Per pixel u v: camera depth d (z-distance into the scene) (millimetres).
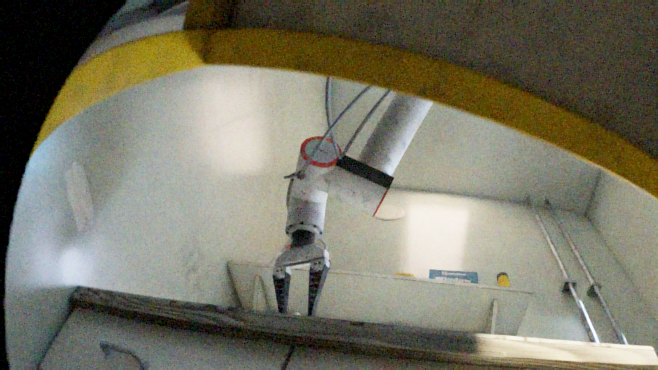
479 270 1528
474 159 2038
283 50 153
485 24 166
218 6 126
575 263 1699
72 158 302
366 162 569
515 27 166
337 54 158
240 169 1000
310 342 409
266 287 1083
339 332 416
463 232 1790
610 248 1892
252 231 1175
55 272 321
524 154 1999
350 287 1078
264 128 1097
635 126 204
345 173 559
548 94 196
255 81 929
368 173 570
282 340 408
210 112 743
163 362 354
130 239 549
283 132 1269
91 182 383
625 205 1729
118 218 496
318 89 1533
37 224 241
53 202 280
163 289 699
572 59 177
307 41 150
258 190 1165
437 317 1162
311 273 582
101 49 221
